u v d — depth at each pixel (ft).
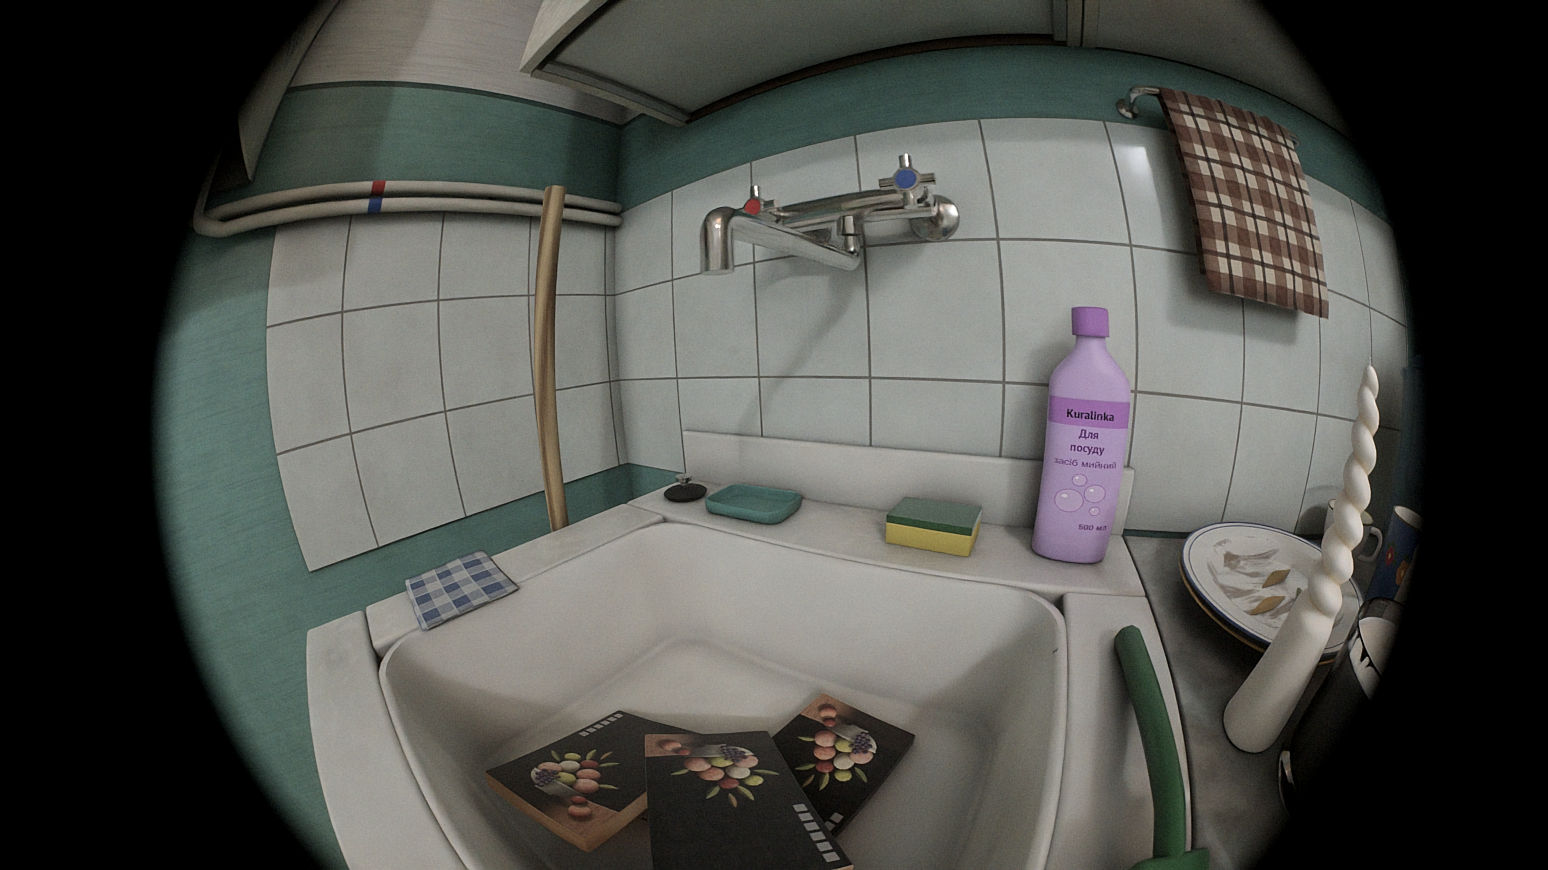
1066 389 0.951
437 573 0.966
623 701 1.159
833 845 0.484
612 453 2.251
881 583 1.140
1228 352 0.793
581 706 1.099
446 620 0.767
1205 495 0.914
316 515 0.785
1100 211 0.958
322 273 0.723
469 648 0.822
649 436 2.206
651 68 1.175
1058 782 0.371
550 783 0.585
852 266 1.207
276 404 0.606
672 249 1.880
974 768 0.820
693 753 0.801
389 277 1.029
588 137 1.768
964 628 1.022
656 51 1.062
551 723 0.986
